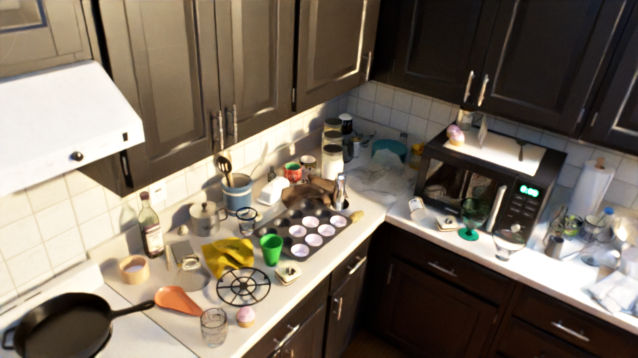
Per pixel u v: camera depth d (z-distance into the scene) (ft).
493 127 7.266
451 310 6.676
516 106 5.887
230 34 4.231
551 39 5.346
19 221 4.312
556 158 6.319
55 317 4.586
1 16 2.703
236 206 6.178
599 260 6.023
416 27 6.272
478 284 6.195
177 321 4.717
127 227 5.415
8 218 4.216
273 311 4.916
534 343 6.054
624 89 5.116
